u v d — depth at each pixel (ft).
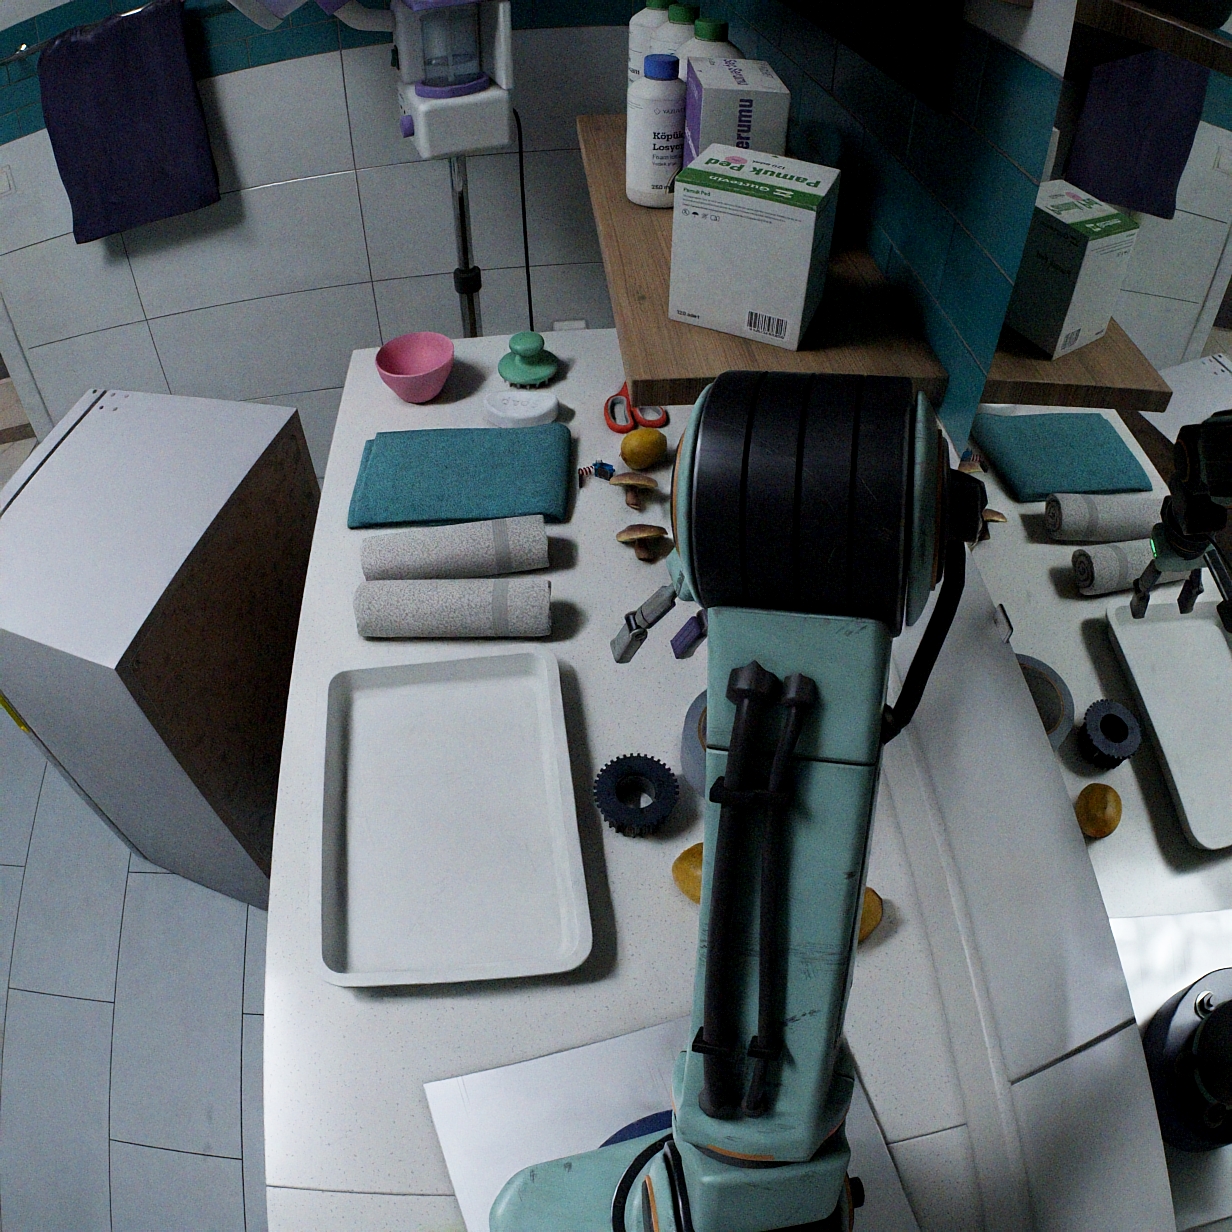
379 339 6.705
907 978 2.172
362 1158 1.844
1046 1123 1.546
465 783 2.539
